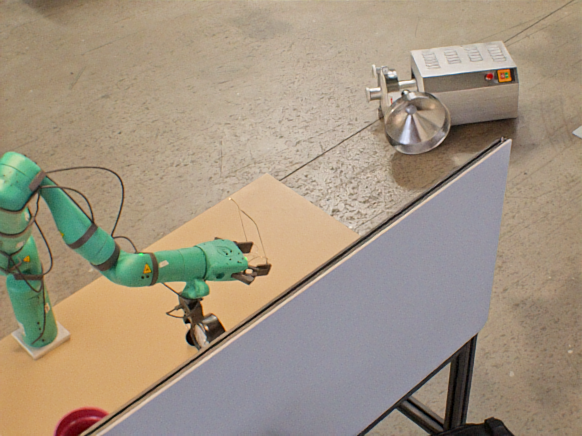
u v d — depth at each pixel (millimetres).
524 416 3276
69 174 4132
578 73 4724
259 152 4255
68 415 2238
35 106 4474
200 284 2240
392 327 2254
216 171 4161
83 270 3730
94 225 2080
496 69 4295
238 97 4539
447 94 4267
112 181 4104
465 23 5025
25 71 4676
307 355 2036
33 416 2378
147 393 1731
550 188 4115
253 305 2664
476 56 4367
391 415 3275
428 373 2532
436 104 4222
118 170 4156
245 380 1909
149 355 2531
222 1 5147
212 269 2260
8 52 4793
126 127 4368
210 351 1799
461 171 2176
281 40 4885
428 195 2117
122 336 2574
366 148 4286
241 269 2303
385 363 2313
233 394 1901
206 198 4038
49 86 4588
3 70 4681
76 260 3767
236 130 4363
